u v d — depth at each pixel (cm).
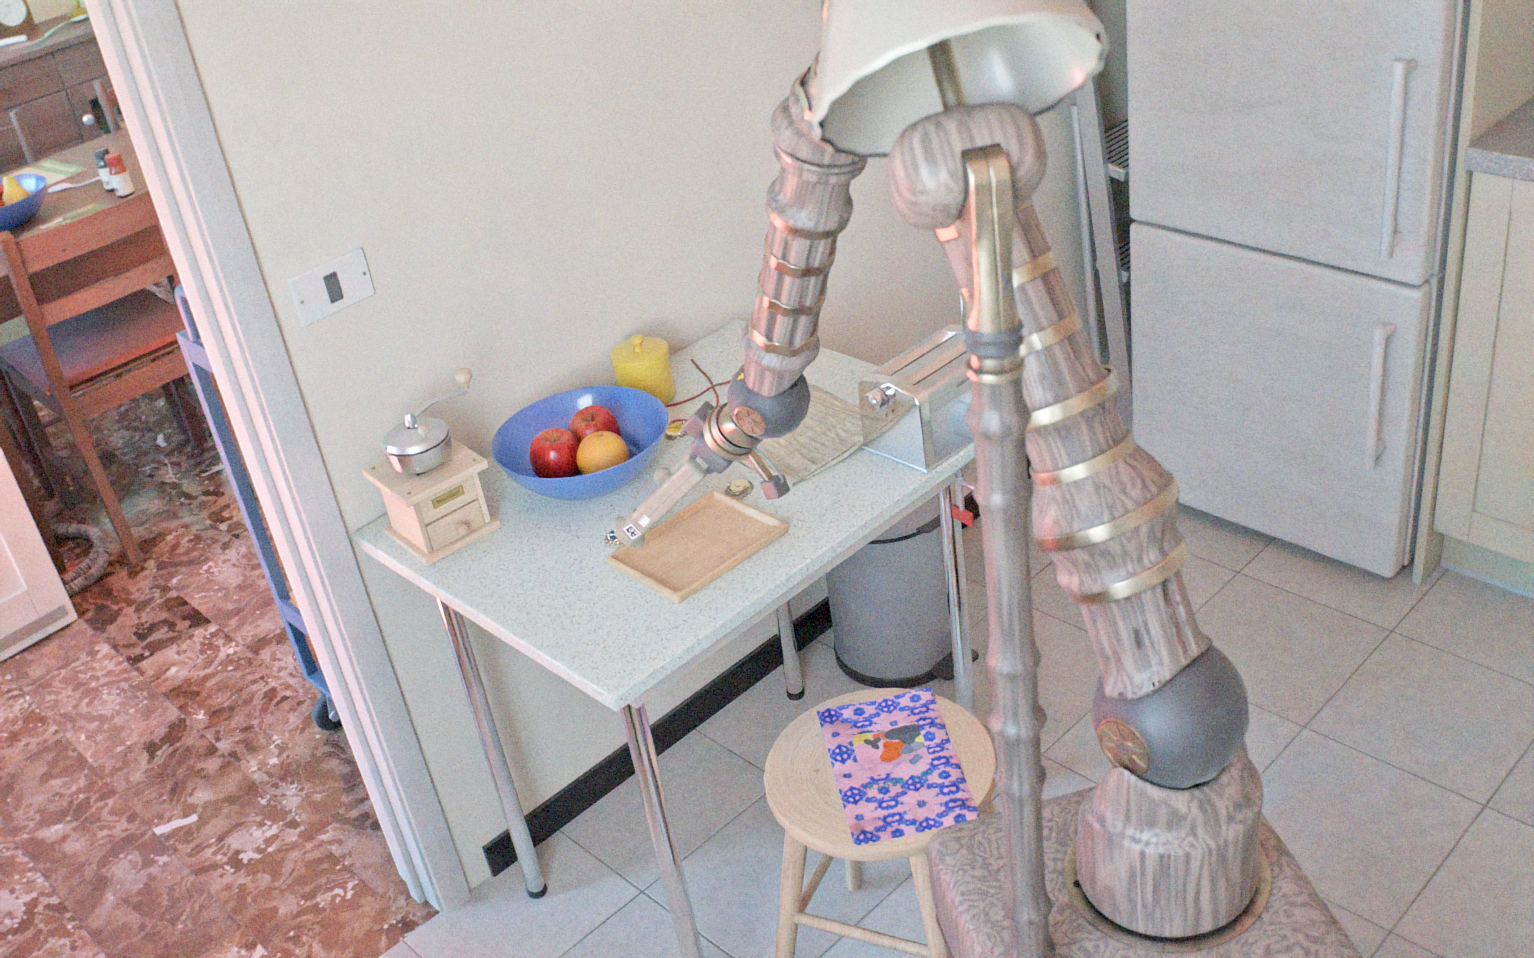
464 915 253.4
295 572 220.6
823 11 129.3
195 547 364.6
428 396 222.1
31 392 359.7
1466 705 265.1
